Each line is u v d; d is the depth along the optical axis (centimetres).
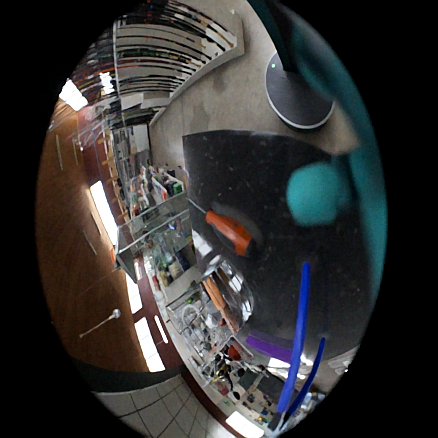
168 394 114.7
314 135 43.8
